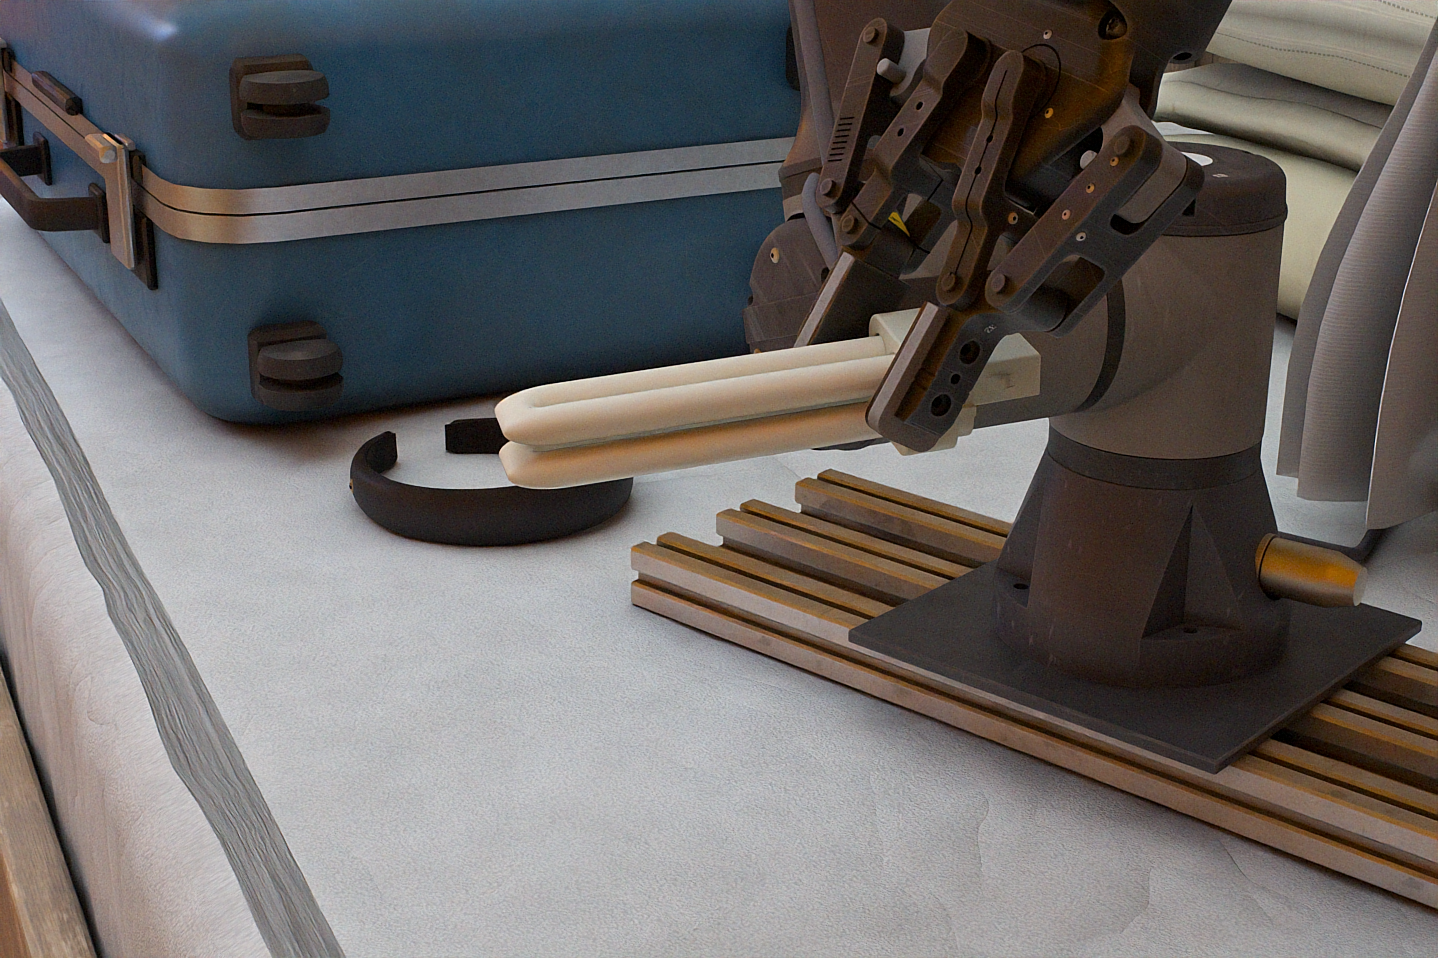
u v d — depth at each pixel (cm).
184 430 128.6
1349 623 94.8
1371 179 108.4
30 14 153.9
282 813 85.5
